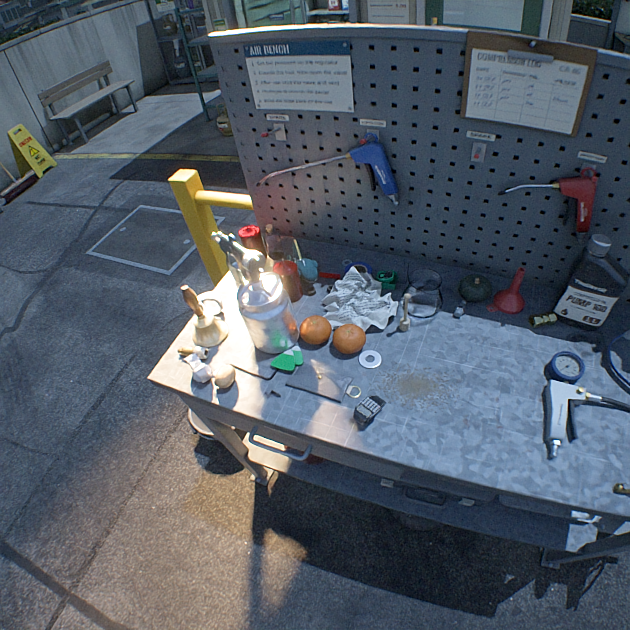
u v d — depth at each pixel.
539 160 0.660
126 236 2.613
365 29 0.563
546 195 0.710
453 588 1.139
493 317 0.824
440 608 1.099
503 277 0.897
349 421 0.704
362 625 1.090
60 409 1.741
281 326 0.752
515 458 0.623
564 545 0.943
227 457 1.541
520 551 1.188
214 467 1.515
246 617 1.130
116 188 3.133
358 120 0.719
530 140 0.620
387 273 0.894
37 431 1.665
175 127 3.914
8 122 3.374
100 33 3.917
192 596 1.183
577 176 0.634
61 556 1.272
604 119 0.532
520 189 0.706
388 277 0.884
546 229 0.751
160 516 1.389
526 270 0.855
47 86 3.621
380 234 0.940
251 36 0.633
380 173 0.774
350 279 0.887
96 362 1.914
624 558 1.092
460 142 0.679
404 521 1.261
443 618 1.075
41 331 2.102
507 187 0.714
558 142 0.600
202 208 1.281
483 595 1.108
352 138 0.757
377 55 0.599
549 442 0.632
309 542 1.298
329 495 1.409
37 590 1.171
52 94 3.724
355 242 0.991
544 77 0.516
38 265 2.542
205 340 0.835
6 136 3.418
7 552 1.269
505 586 1.116
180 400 1.730
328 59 0.632
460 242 0.868
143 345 1.960
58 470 1.527
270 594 1.182
